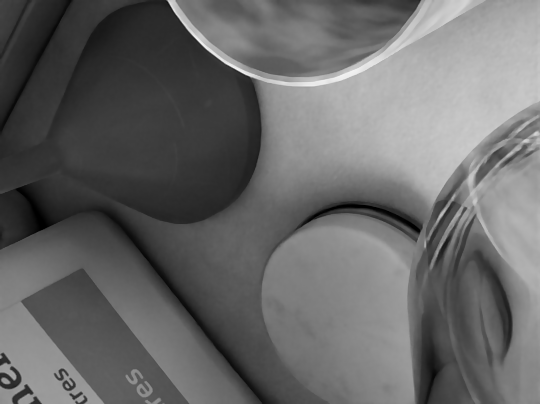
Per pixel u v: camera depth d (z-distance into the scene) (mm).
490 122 256
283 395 347
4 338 291
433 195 276
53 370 295
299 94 293
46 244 328
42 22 345
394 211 284
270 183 313
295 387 342
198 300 357
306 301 294
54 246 329
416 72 265
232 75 294
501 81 250
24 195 402
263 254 327
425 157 273
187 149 293
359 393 295
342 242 277
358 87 279
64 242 333
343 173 294
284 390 346
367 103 279
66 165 278
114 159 284
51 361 296
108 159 283
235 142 299
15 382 283
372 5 234
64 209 388
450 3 170
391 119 276
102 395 301
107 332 318
